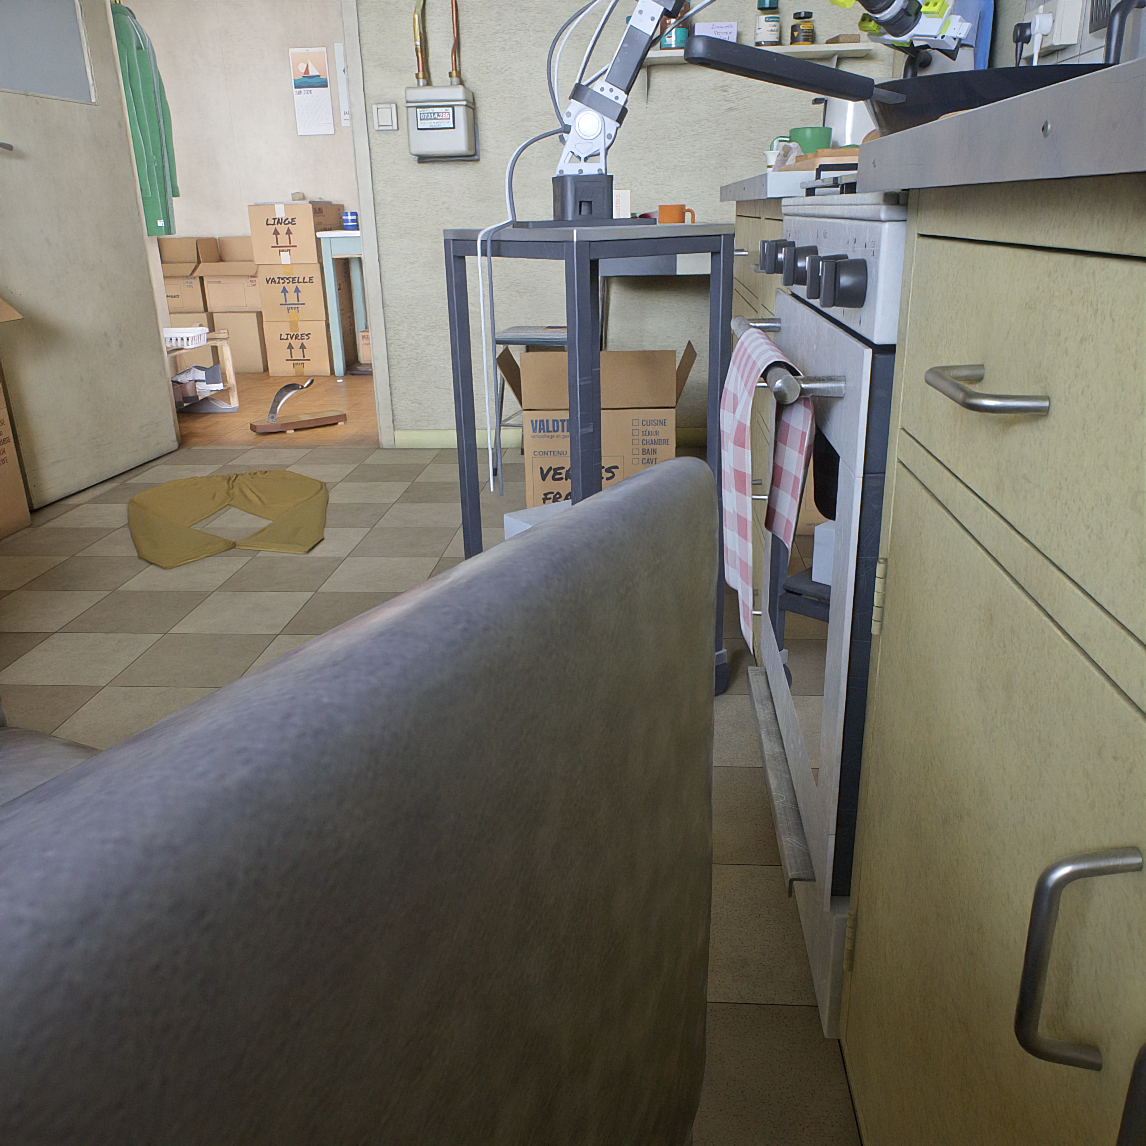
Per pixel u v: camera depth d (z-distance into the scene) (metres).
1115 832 0.383
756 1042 1.056
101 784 0.223
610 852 0.406
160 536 2.755
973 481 0.555
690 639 0.476
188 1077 0.206
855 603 0.828
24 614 2.260
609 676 0.387
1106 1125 0.390
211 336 4.426
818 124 3.281
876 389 0.768
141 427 3.580
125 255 3.455
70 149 3.158
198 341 4.262
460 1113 0.312
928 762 0.645
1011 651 0.495
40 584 2.445
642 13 1.455
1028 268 0.474
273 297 5.384
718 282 1.550
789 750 1.154
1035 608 0.465
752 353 0.959
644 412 2.584
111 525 2.903
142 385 3.577
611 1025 0.431
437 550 2.617
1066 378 0.430
